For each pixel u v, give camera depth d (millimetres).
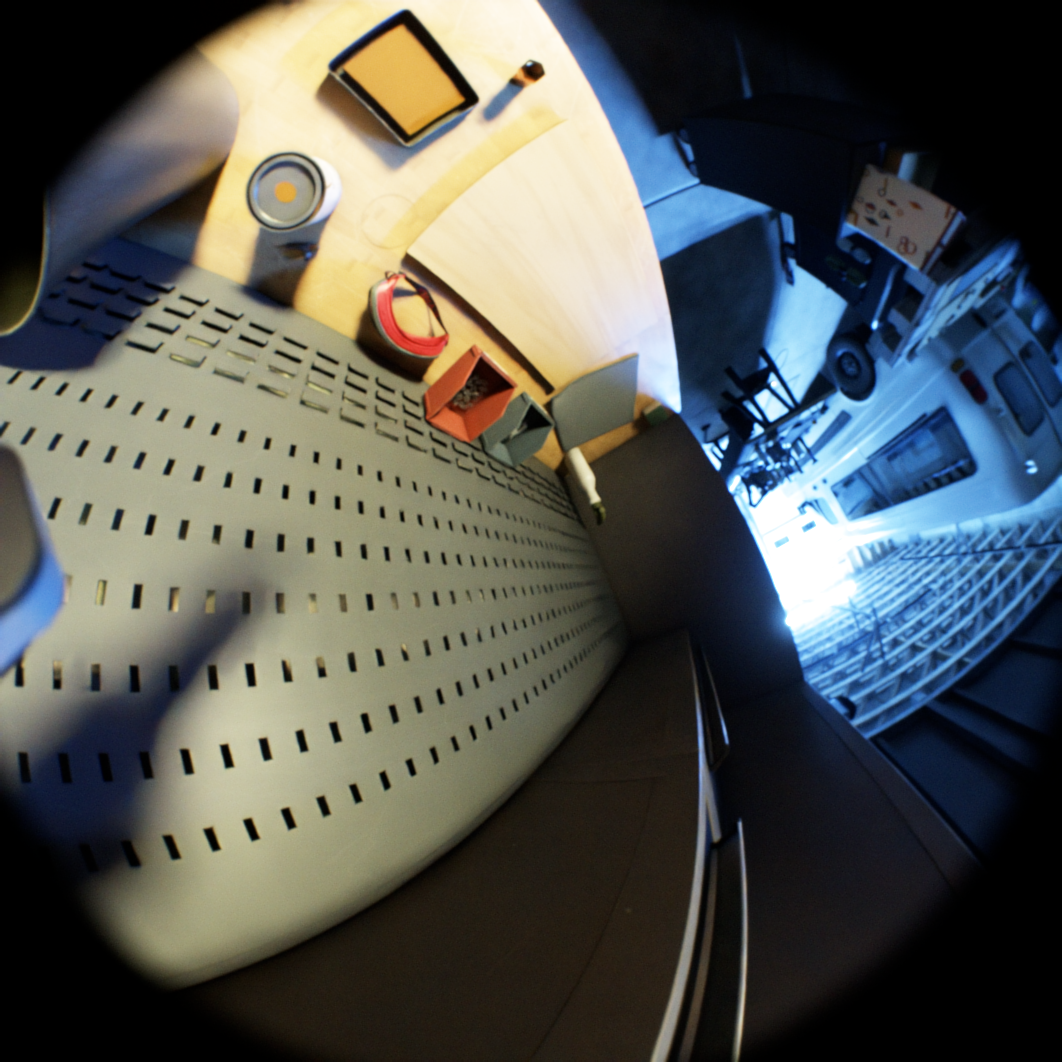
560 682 386
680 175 434
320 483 215
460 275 293
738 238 687
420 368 445
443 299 333
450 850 133
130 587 60
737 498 6346
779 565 5362
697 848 75
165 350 89
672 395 717
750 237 658
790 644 515
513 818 172
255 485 216
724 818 214
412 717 188
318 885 55
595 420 751
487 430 540
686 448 786
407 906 69
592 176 168
